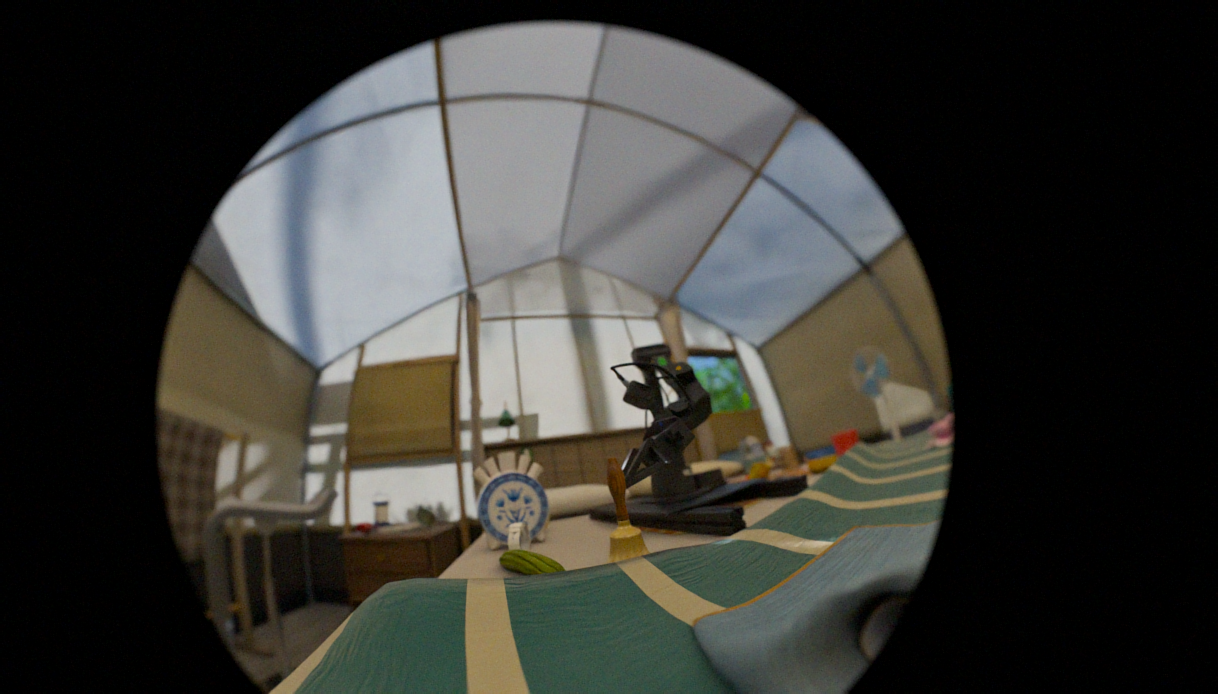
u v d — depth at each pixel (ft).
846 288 3.810
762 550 0.656
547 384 5.839
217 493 1.989
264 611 2.237
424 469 4.797
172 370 1.296
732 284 5.841
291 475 3.837
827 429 5.076
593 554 1.325
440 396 5.092
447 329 5.898
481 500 1.802
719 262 5.438
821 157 2.000
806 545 0.571
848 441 1.813
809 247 3.766
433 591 0.570
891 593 0.165
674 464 2.144
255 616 2.004
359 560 2.612
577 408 5.728
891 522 0.398
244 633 1.394
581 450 5.075
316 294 3.602
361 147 2.049
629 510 1.887
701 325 7.312
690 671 0.295
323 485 4.309
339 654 0.320
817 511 0.735
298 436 4.219
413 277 4.969
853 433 1.778
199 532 1.274
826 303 4.515
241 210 1.473
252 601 2.065
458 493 4.615
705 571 0.667
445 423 4.902
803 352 5.620
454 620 0.493
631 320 6.835
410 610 0.485
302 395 4.379
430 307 5.937
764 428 6.087
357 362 5.114
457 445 4.902
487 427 5.301
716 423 5.885
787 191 3.027
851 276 3.507
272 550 2.880
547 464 4.892
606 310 6.844
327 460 4.490
